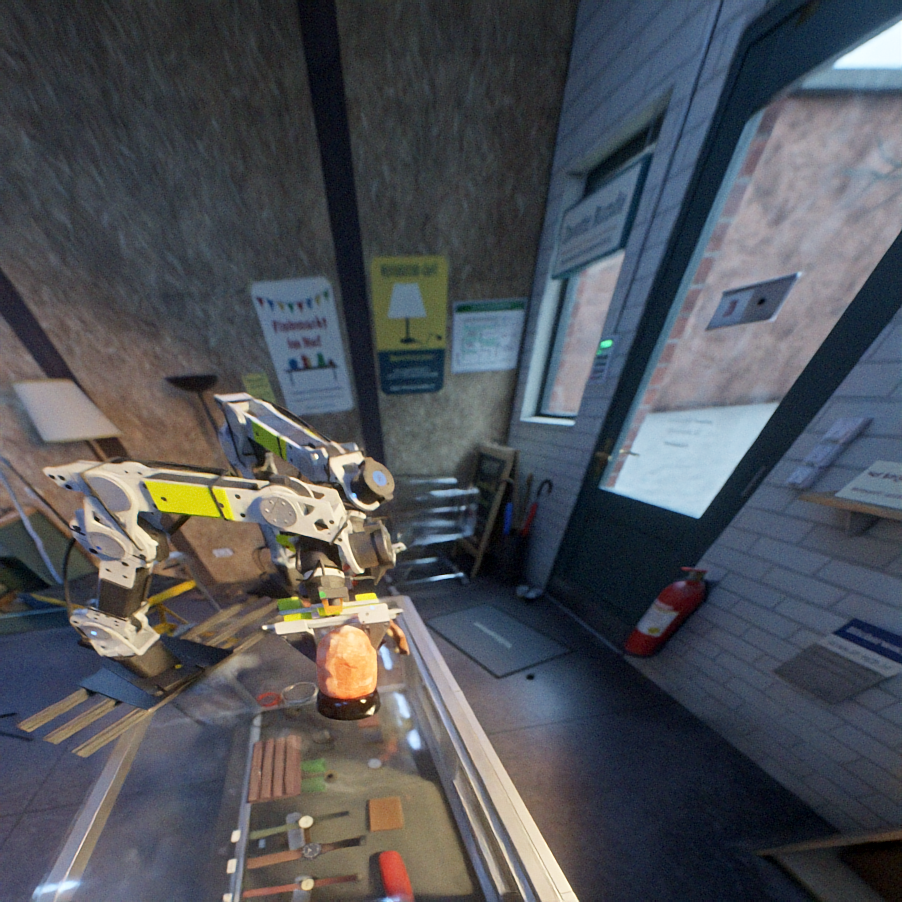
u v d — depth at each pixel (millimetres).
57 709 632
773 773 1326
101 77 1230
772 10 857
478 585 2740
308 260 1651
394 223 1604
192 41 1207
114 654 610
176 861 1225
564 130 1450
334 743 1125
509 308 1908
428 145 1453
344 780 1016
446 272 1758
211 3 1163
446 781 981
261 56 1248
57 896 406
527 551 2624
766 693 1273
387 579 2816
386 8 1217
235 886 802
